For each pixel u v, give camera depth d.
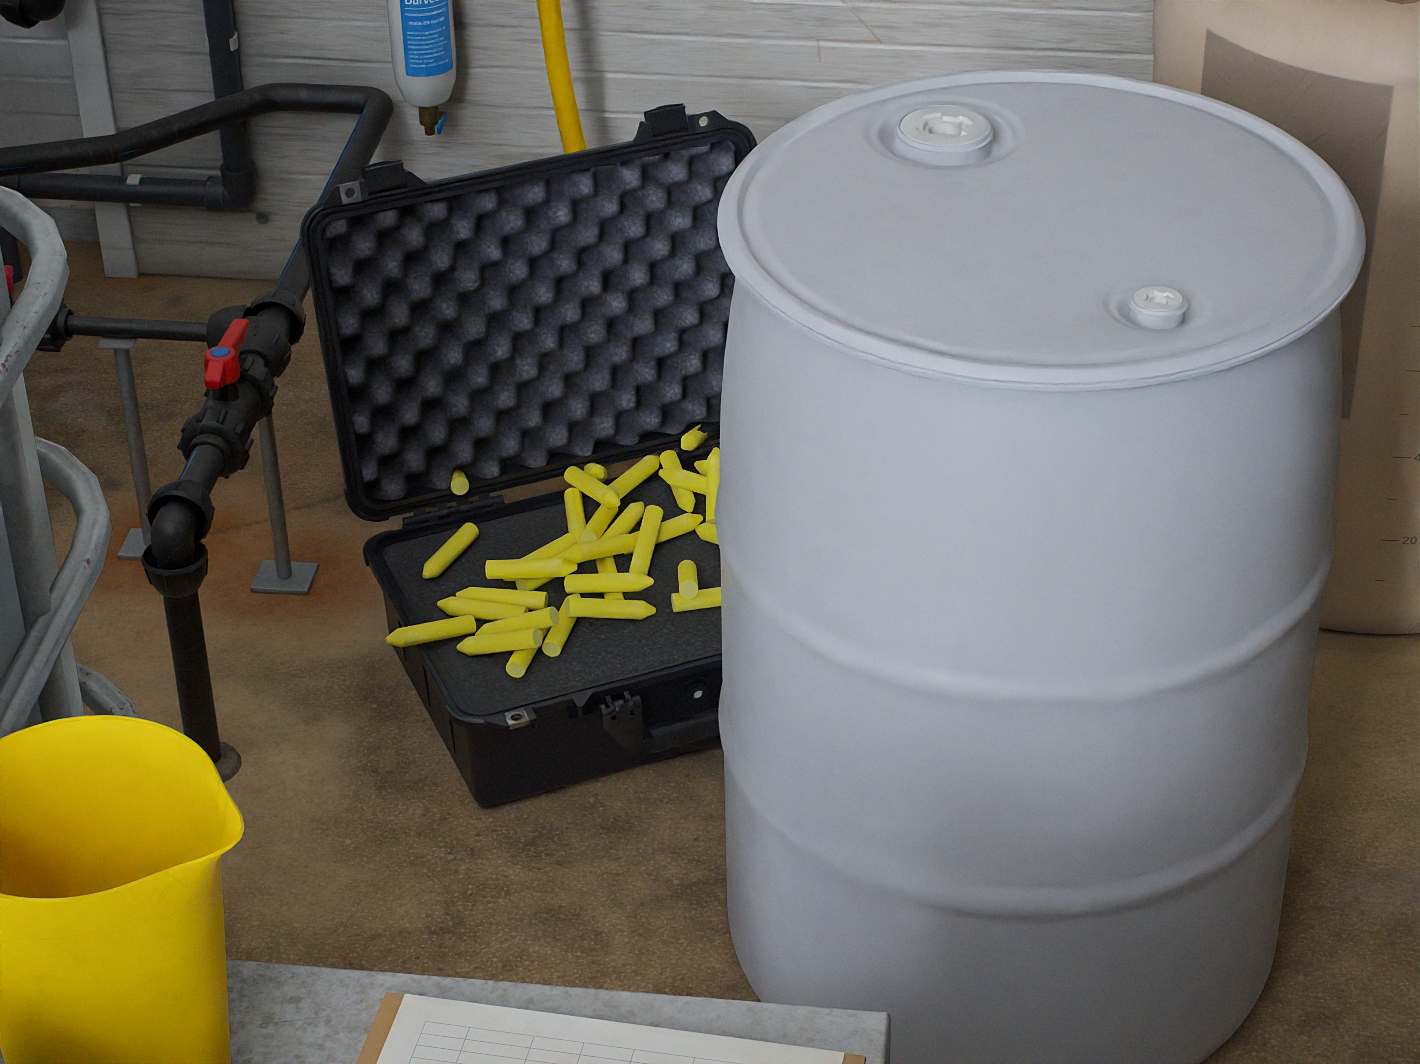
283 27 3.329
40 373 3.368
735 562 2.230
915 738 2.151
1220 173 2.185
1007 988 2.270
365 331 2.828
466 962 2.553
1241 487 2.056
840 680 2.162
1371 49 2.561
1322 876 2.627
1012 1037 2.301
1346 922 2.578
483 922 2.594
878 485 2.051
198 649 2.688
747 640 2.252
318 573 3.035
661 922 2.591
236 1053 1.351
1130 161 2.203
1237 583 2.099
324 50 3.339
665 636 2.735
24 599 1.625
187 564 2.634
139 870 1.332
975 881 2.212
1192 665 2.115
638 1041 1.347
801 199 2.162
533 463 2.918
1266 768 2.250
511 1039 1.349
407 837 2.690
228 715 2.843
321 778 2.762
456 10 3.288
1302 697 2.274
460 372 2.881
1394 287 2.678
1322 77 2.588
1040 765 2.140
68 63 3.484
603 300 2.907
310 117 3.391
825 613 2.139
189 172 3.455
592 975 2.537
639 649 2.720
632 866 2.652
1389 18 2.567
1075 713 2.113
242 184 3.411
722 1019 1.364
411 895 2.625
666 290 2.916
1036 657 2.084
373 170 2.770
